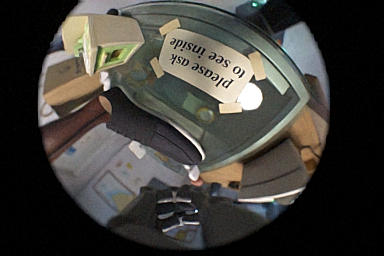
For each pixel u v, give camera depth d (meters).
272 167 0.091
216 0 0.449
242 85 0.093
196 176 0.202
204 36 0.084
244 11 0.308
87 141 0.635
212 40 0.083
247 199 0.083
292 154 0.061
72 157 0.362
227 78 0.099
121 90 0.170
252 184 0.107
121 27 0.074
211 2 0.486
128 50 0.116
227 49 0.081
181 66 0.117
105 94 0.138
